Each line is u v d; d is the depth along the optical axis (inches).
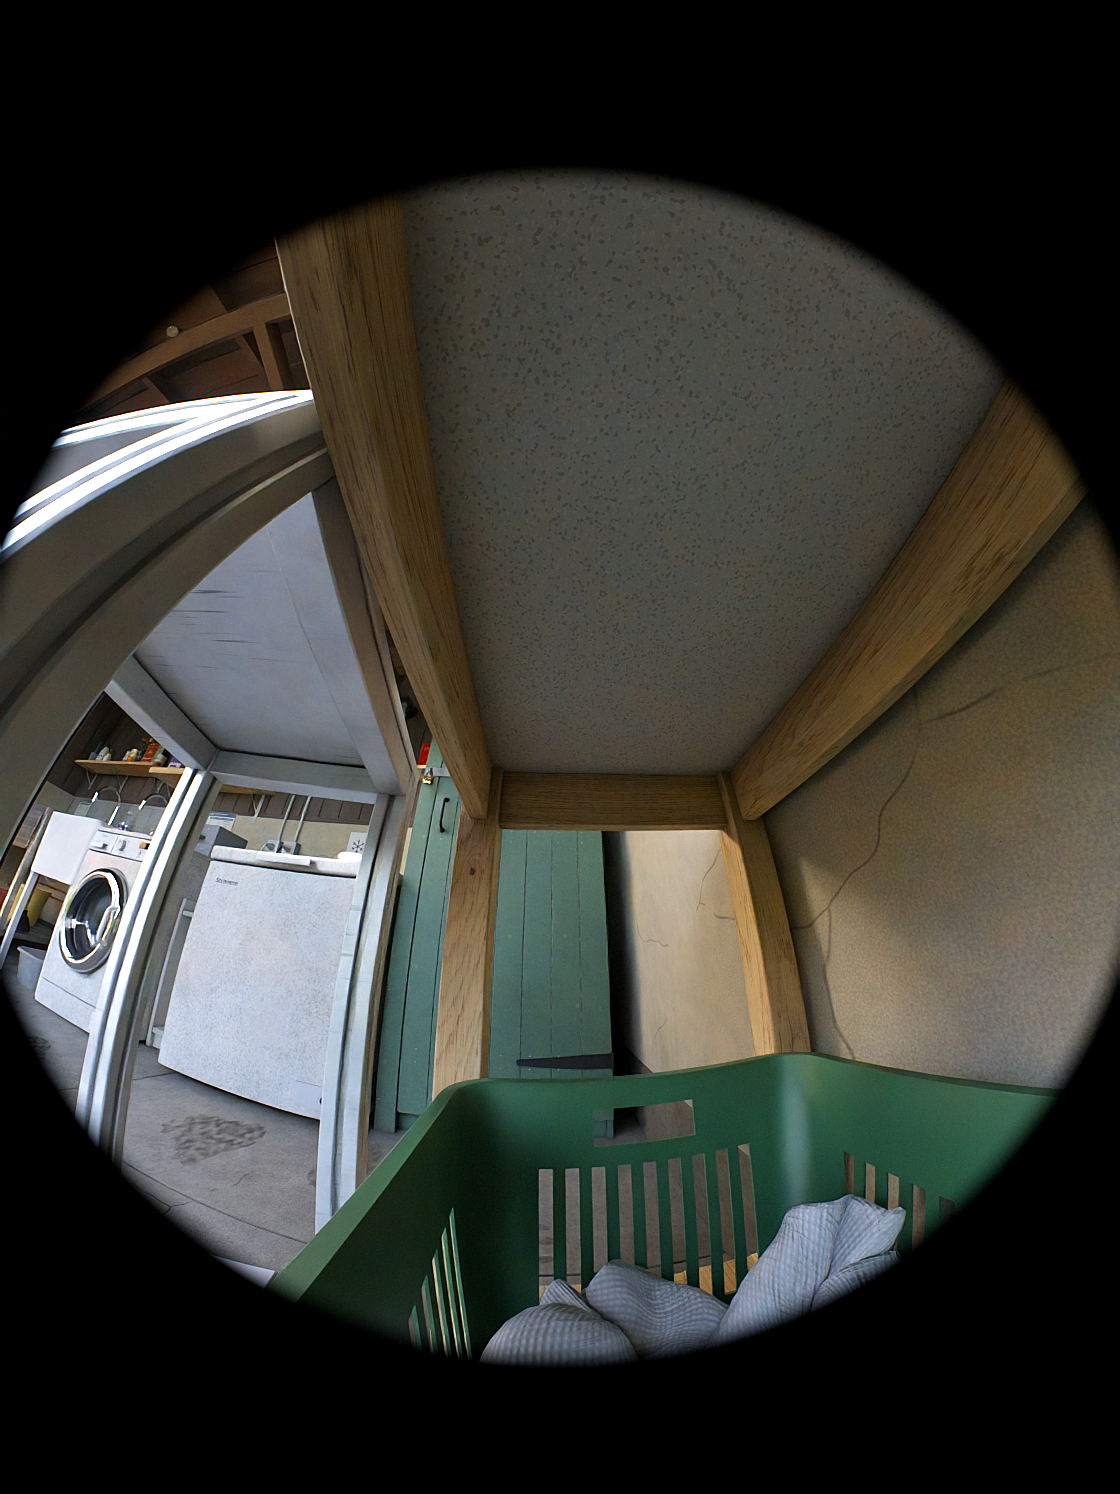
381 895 13.72
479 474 6.90
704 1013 22.76
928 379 3.80
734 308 3.78
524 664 12.31
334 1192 7.43
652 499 7.41
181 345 22.08
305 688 11.68
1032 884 5.08
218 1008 30.01
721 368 4.78
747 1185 12.94
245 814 68.23
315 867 41.16
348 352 2.90
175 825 12.41
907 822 9.35
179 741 12.18
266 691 11.66
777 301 3.50
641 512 7.72
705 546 8.39
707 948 23.73
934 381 3.78
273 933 36.09
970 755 7.15
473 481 7.04
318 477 4.92
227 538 3.37
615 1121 34.84
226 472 2.94
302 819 68.30
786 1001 12.56
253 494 3.56
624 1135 31.01
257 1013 30.71
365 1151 9.10
